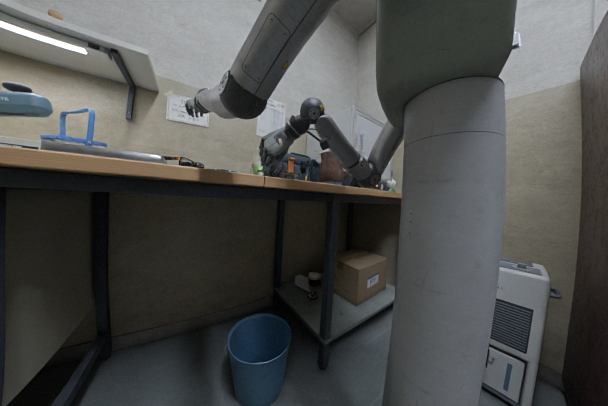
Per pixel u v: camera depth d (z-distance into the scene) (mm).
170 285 879
